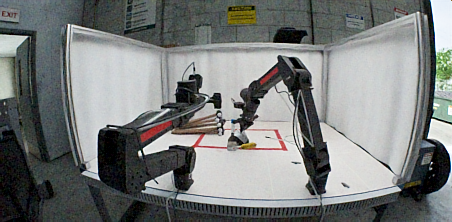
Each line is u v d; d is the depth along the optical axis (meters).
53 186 1.381
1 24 0.935
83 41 0.595
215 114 1.067
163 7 2.132
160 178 0.575
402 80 0.457
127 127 0.275
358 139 0.786
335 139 0.891
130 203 1.433
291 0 1.831
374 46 0.616
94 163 0.631
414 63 0.372
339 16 1.745
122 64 0.901
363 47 0.705
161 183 0.545
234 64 1.323
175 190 0.511
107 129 0.286
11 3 0.985
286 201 0.450
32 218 0.643
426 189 0.918
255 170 0.635
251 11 1.950
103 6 2.298
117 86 0.877
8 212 0.459
